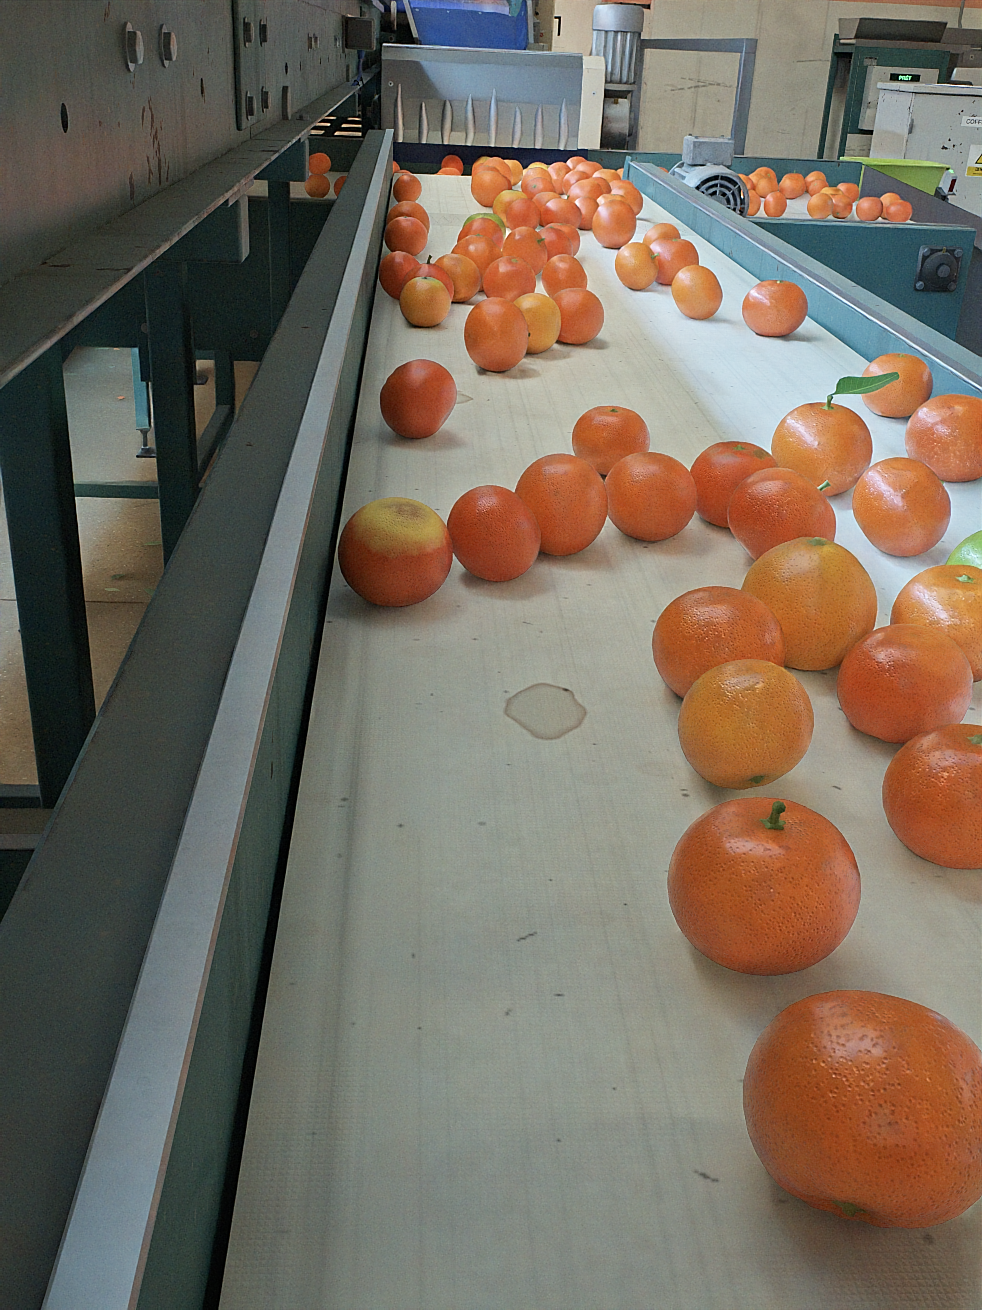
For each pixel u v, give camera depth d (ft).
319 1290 0.988
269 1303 0.976
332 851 1.510
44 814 2.779
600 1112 1.164
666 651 1.825
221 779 1.161
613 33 11.099
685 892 1.302
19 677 8.552
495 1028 1.255
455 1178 1.090
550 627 2.107
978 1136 0.974
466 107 10.548
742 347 4.103
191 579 1.594
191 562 1.643
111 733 1.246
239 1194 1.065
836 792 1.682
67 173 1.771
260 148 3.450
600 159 11.132
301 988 1.294
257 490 1.905
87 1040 0.874
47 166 1.673
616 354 3.931
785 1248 1.042
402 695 1.869
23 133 1.568
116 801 1.139
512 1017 1.271
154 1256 0.777
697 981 1.332
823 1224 1.064
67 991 0.916
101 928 0.981
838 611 1.899
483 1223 1.050
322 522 2.187
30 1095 0.827
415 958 1.344
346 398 2.935
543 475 2.323
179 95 2.600
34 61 1.608
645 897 1.458
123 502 11.781
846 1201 0.997
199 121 2.847
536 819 1.592
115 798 1.143
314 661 2.057
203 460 10.333
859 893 1.310
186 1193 0.892
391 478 2.759
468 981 1.315
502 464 2.884
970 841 1.457
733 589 1.853
